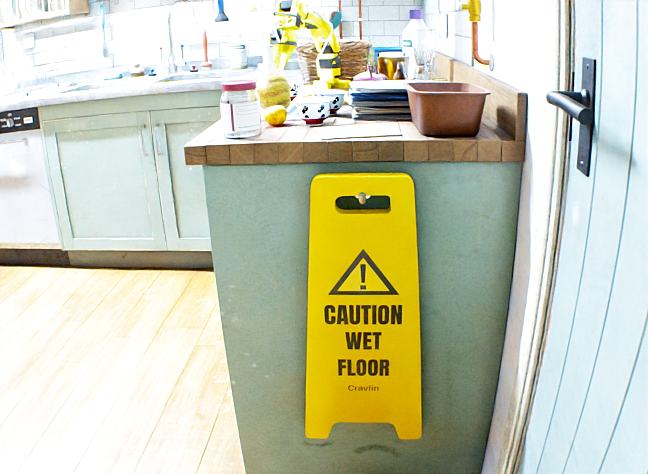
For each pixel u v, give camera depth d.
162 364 1.884
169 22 2.638
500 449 1.098
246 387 1.214
